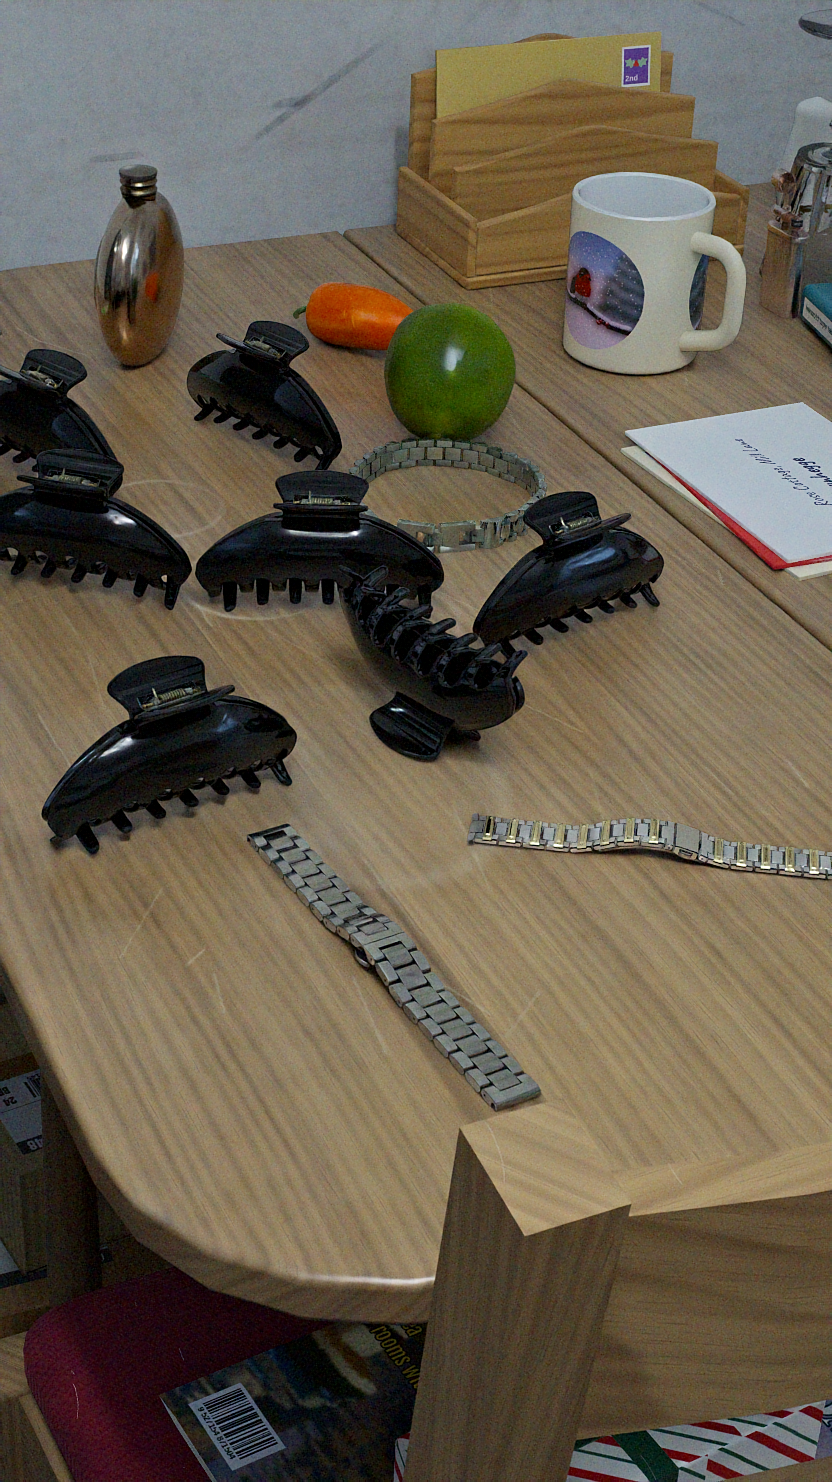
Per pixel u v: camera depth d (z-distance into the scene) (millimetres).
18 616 1077
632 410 1303
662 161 1502
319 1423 1018
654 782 975
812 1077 816
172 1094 796
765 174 1692
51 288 1429
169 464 1221
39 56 1431
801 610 1109
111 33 1442
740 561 1151
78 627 1070
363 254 1500
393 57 1527
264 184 1534
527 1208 524
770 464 1233
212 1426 1014
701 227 1309
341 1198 756
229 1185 759
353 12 1500
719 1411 598
